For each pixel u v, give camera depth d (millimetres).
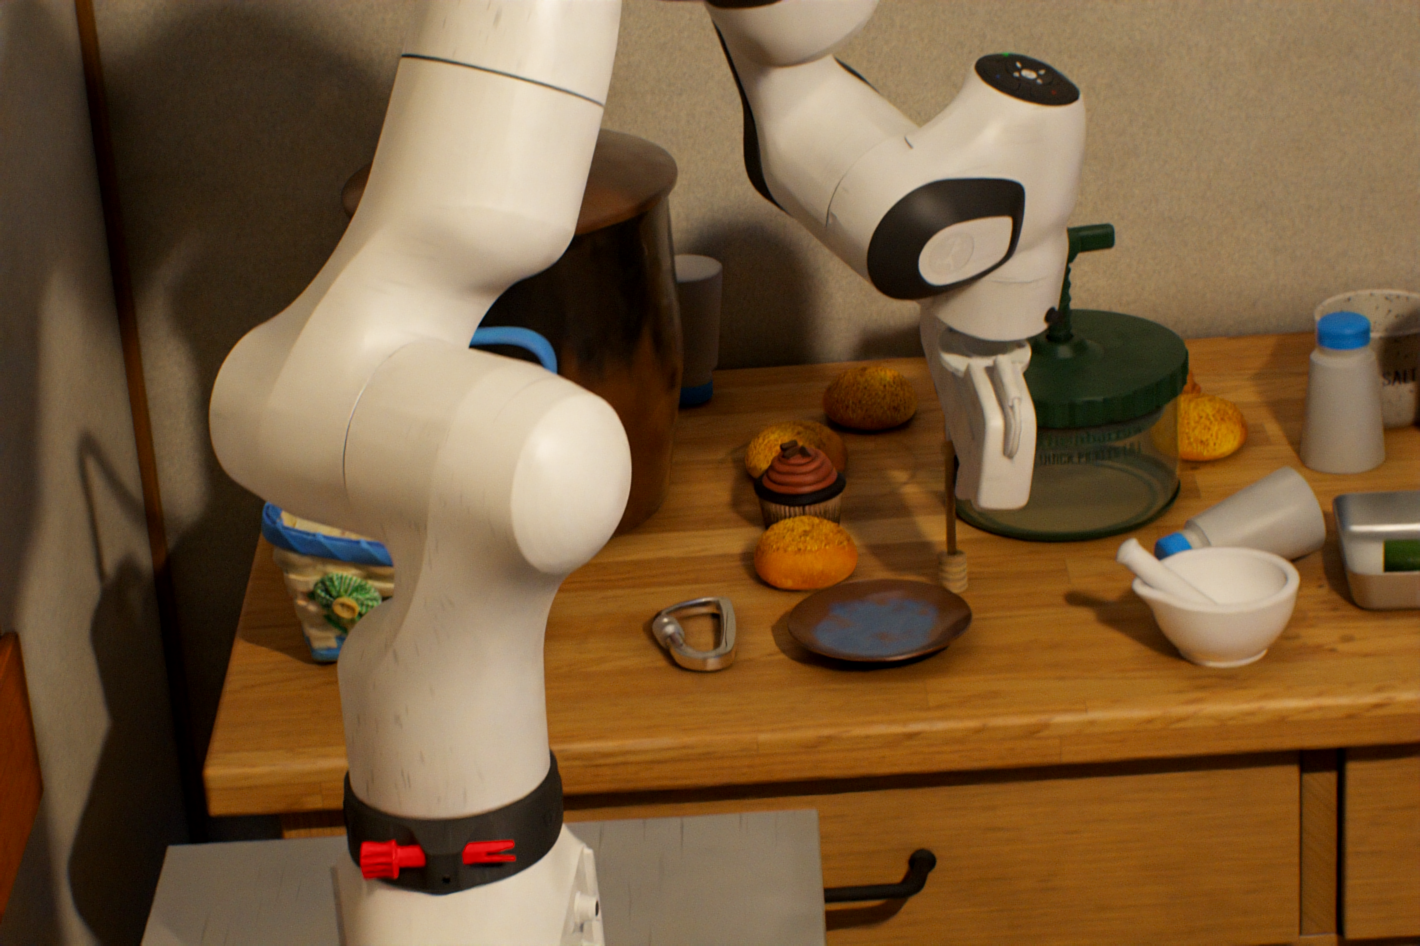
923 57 2829
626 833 2207
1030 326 2368
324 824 2408
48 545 2566
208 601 3026
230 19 2821
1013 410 2346
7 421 2452
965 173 2262
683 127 2854
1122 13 2814
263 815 3108
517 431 1820
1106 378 2551
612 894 2140
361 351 1888
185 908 2163
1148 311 2914
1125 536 2578
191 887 2186
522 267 1892
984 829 2401
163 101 2848
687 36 2824
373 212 1882
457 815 1945
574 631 2504
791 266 2901
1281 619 2359
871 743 2345
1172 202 2876
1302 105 2843
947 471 2482
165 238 2895
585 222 2507
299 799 2365
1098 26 2818
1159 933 2432
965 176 2262
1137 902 2422
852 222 2267
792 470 2597
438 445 1835
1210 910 2424
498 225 1862
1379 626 2418
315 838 2230
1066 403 2523
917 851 2406
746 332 2924
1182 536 2477
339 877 2009
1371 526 2546
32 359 2551
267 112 2851
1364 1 2808
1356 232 2885
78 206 2767
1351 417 2632
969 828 2400
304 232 2892
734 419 2830
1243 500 2483
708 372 2856
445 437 1833
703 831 2202
